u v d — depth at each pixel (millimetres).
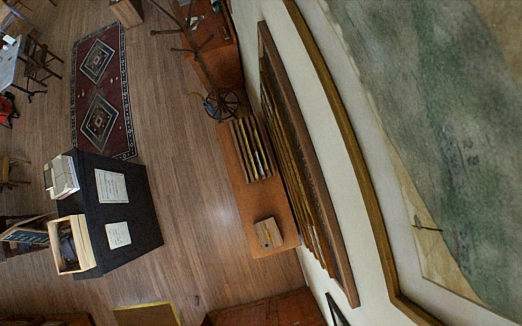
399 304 257
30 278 2209
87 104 2589
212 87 1648
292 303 1945
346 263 527
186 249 2329
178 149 2496
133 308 2203
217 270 2296
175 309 2218
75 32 2805
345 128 309
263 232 1364
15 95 2653
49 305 2159
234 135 1527
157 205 2400
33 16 2941
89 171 1481
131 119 2550
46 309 2145
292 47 477
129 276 2269
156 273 2282
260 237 1359
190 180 2443
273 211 1496
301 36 348
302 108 566
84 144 2504
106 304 2203
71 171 1326
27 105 2616
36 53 2253
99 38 2758
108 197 1634
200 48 1181
